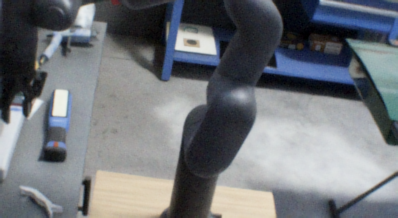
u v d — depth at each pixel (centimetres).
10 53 115.7
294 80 409.1
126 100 352.2
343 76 388.4
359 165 337.2
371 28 366.0
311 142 348.6
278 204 296.8
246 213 152.5
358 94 408.7
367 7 357.0
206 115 117.8
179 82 380.1
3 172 135.5
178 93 368.8
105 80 366.8
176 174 136.2
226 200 155.4
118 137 320.6
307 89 401.7
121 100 351.3
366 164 339.2
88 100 173.7
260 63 119.5
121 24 417.7
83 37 197.4
